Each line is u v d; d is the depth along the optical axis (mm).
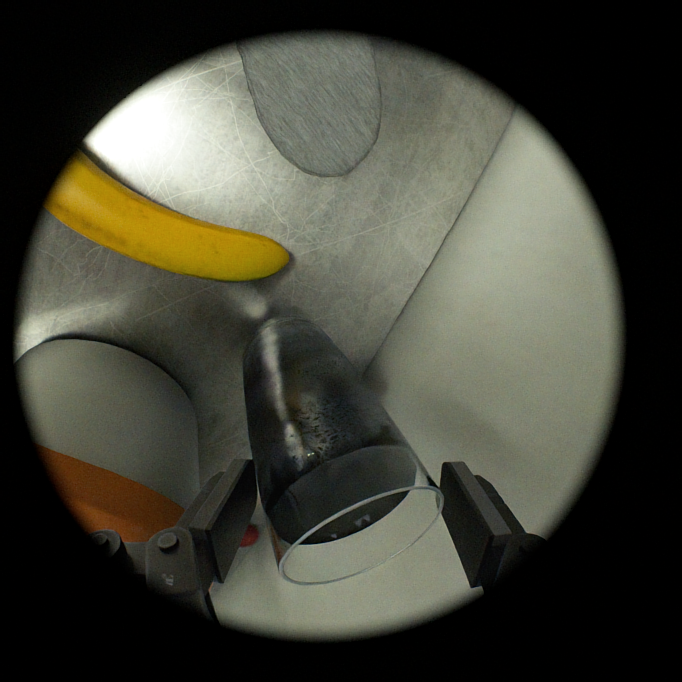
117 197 107
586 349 108
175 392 172
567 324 119
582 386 106
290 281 179
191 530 66
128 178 125
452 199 189
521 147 164
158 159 126
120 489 85
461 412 155
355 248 183
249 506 94
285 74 123
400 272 203
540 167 148
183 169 132
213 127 127
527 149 159
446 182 181
